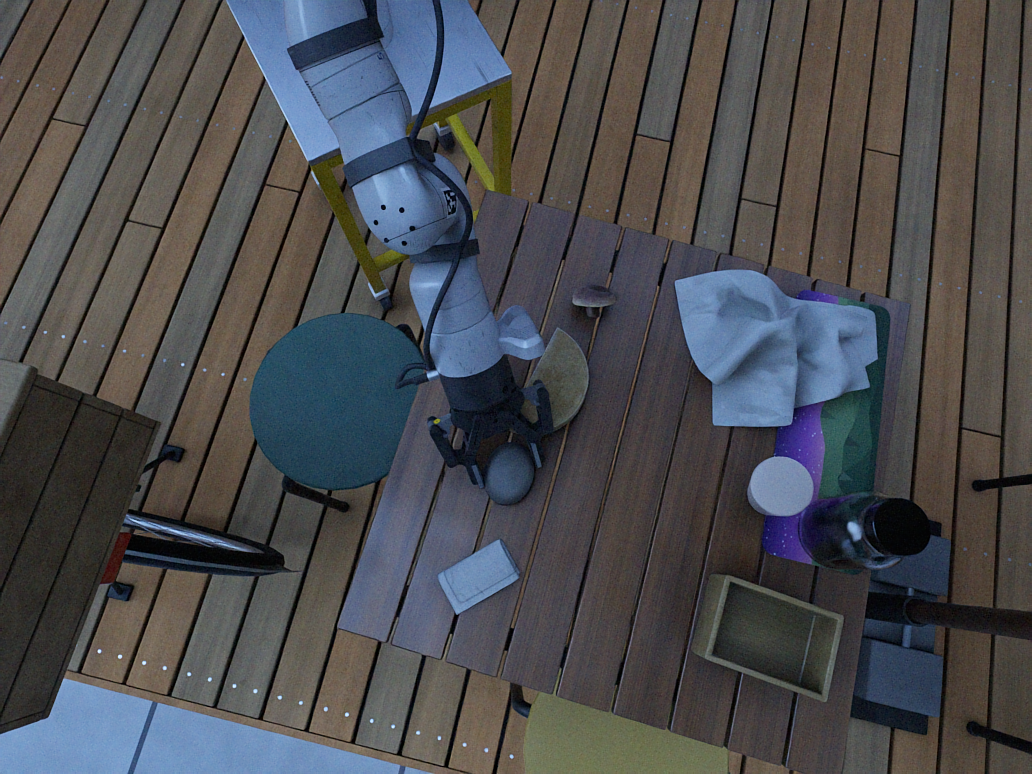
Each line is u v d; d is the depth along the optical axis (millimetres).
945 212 1697
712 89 1778
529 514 774
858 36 1831
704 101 1768
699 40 1817
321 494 1266
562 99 1761
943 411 1562
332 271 1624
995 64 1816
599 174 1706
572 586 755
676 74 1788
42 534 606
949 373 1586
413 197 541
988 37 1839
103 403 648
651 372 821
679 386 817
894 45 1826
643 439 799
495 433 730
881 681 1331
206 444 1510
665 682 731
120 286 1603
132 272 1613
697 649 714
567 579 756
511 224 869
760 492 681
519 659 734
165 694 1377
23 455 562
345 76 509
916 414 1560
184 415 1526
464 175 1698
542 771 948
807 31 1832
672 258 861
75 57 1766
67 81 1751
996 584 1469
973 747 1379
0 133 1705
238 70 1766
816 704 728
